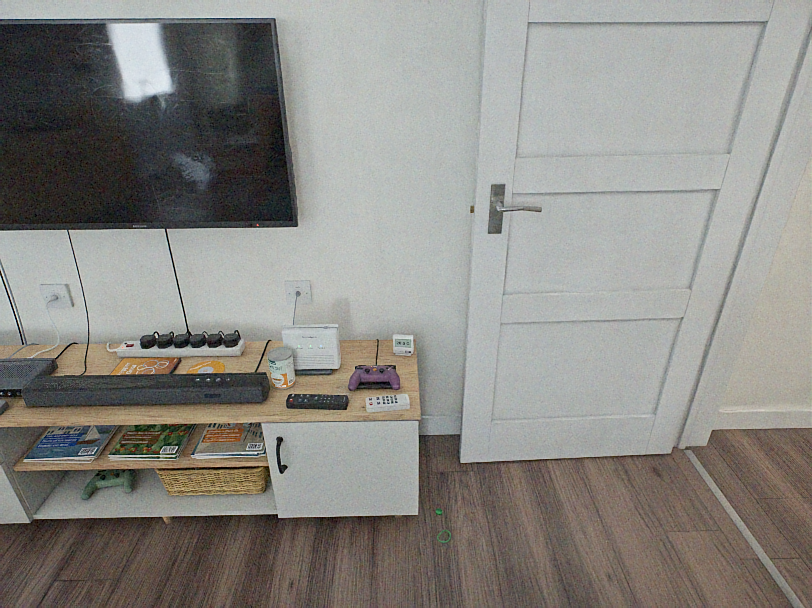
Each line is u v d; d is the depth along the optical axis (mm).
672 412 1884
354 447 1499
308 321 1845
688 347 1750
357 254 1727
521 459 1952
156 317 1823
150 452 1565
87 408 1472
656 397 1864
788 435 2081
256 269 1745
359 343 1782
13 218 1536
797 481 1865
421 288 1793
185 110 1404
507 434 1888
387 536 1666
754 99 1377
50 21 1299
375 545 1636
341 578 1536
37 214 1531
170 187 1502
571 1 1244
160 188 1503
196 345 1697
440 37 1428
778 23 1293
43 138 1430
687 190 1501
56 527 1702
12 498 1565
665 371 1810
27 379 1529
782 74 1351
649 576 1537
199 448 1579
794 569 1556
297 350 1582
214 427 1665
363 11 1394
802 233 1727
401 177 1609
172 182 1496
